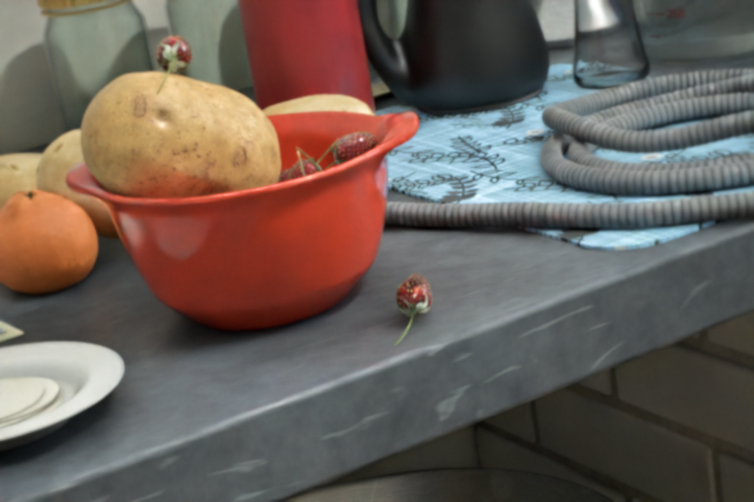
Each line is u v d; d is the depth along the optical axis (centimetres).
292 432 74.3
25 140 128.6
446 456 154.5
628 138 96.2
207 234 78.4
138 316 87.4
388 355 76.7
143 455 71.0
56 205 92.6
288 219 78.3
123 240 82.5
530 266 84.8
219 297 80.3
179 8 132.6
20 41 126.8
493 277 84.2
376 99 124.8
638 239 85.4
